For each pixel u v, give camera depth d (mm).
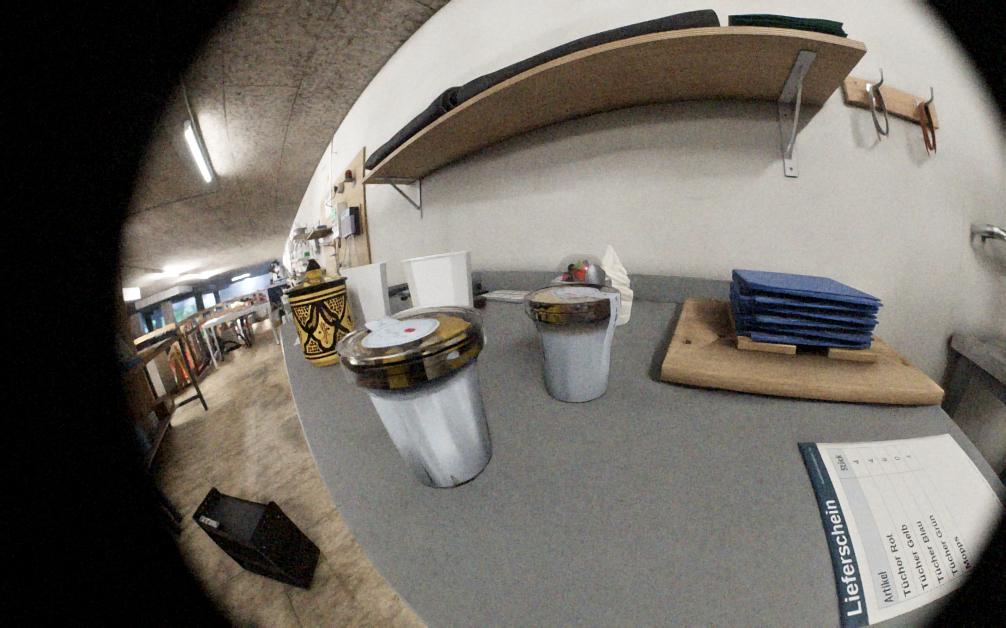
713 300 490
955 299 220
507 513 128
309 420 178
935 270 251
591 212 642
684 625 59
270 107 614
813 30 146
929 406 115
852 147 306
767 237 471
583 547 107
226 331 2203
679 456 167
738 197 477
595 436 197
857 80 221
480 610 68
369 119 1042
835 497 94
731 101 408
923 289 283
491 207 780
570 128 594
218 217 1329
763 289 249
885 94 192
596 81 397
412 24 651
